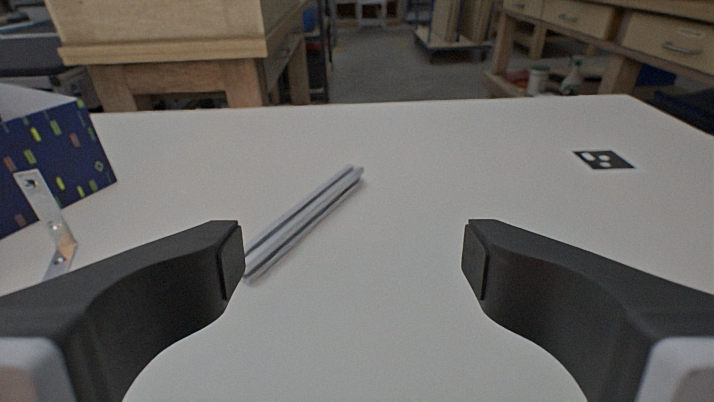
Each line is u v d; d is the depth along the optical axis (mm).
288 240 417
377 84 3644
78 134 498
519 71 2793
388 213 466
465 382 279
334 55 4808
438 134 663
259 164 592
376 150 618
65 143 487
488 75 2923
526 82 2559
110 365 74
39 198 394
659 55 1299
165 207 497
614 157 565
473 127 684
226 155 624
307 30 3000
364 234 432
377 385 280
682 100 2029
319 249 413
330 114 770
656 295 69
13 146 439
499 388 274
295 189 523
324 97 3209
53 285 74
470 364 291
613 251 392
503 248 91
